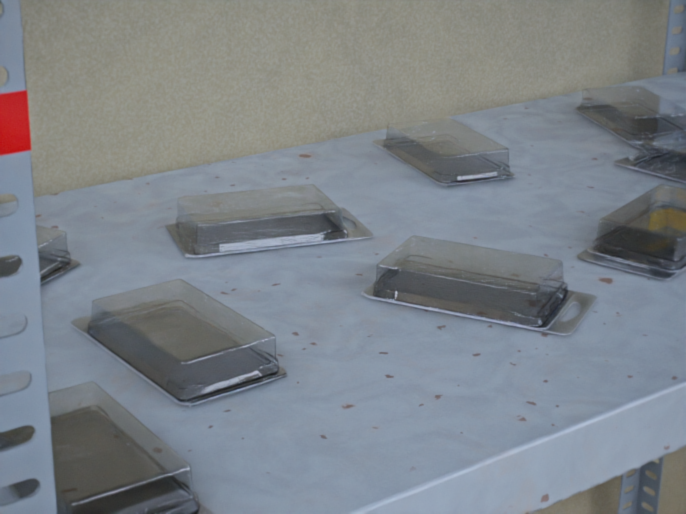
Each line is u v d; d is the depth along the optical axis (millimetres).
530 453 628
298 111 1104
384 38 1136
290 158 1039
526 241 877
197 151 1056
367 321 753
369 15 1119
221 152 1070
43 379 453
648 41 1342
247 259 839
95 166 1005
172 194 954
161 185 973
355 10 1109
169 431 631
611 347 726
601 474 667
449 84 1196
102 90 989
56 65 961
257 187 972
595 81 1312
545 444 633
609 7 1292
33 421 456
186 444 620
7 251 431
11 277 434
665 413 685
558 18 1255
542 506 646
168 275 812
